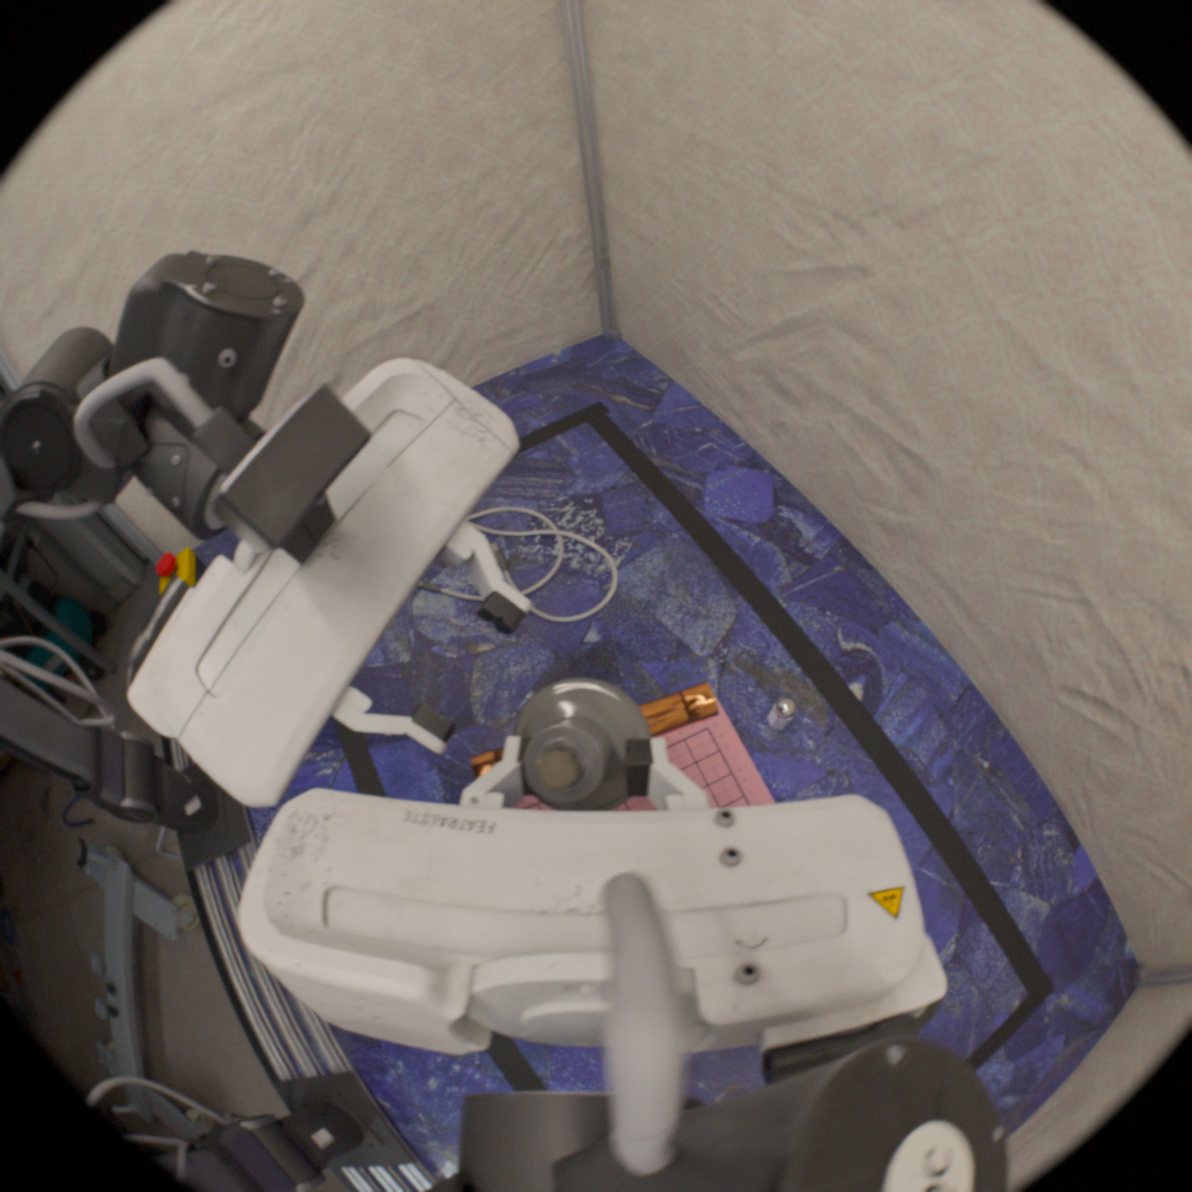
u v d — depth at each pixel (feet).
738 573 1.936
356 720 0.605
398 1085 1.018
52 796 3.879
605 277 2.521
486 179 1.824
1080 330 0.700
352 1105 0.893
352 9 0.807
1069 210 0.532
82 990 2.301
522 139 1.728
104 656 5.103
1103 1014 0.705
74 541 4.488
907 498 1.561
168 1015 2.564
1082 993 0.823
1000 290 0.851
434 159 1.626
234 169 1.152
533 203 2.033
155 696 0.464
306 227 1.565
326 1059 1.003
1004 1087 0.711
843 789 1.482
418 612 1.967
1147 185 0.288
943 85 0.559
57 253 0.788
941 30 0.415
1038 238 0.660
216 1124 1.794
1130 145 0.252
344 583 0.610
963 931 1.145
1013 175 0.601
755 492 2.135
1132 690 0.894
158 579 5.723
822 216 1.203
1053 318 0.754
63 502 4.041
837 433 1.728
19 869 3.055
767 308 1.683
